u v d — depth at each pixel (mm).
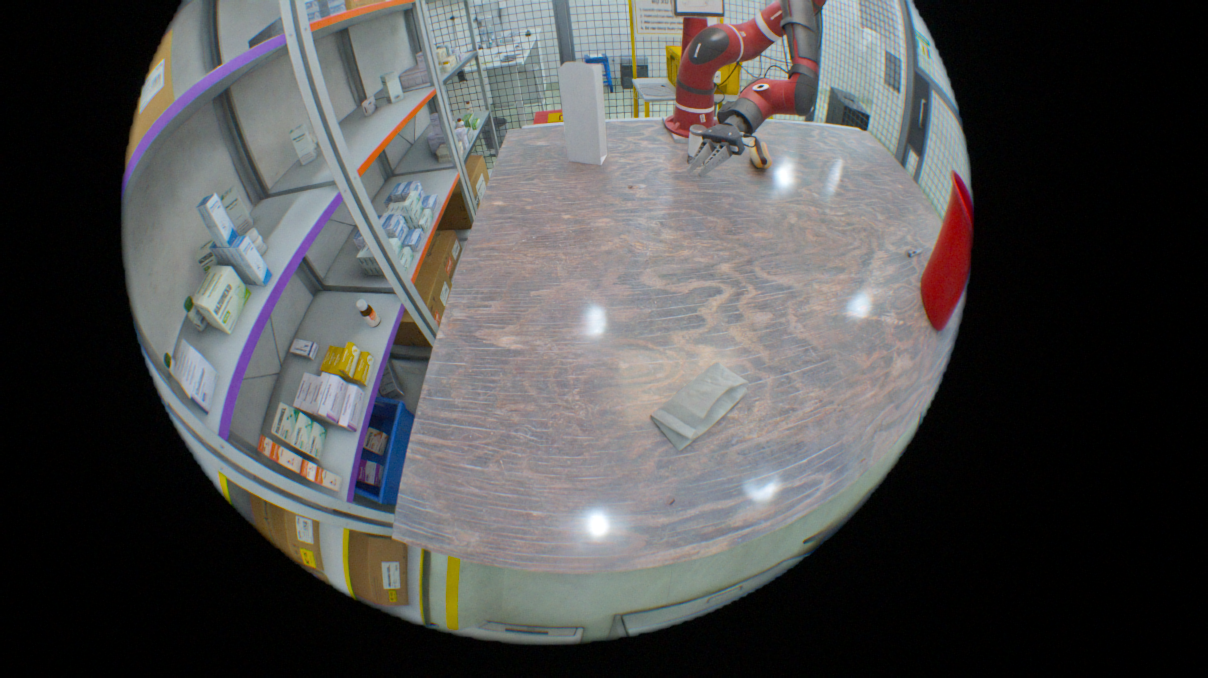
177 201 439
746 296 571
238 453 240
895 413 231
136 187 222
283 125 915
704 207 790
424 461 406
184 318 410
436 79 1328
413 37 1870
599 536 294
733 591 253
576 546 284
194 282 492
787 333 485
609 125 1208
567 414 461
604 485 361
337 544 340
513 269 717
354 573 331
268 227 657
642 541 274
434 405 488
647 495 335
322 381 670
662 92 1768
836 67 3468
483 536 304
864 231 616
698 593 399
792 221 701
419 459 408
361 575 336
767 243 664
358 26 1307
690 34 876
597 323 587
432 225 1277
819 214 701
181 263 445
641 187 886
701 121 1019
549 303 636
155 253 326
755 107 641
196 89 260
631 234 753
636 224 776
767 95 626
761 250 652
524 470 393
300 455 550
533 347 565
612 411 454
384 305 983
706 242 699
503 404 485
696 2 802
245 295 456
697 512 292
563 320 602
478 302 657
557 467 393
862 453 224
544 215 845
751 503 271
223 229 409
